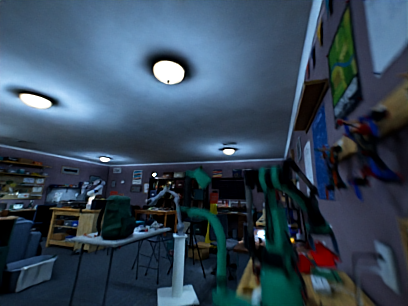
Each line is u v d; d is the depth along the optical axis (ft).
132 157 21.139
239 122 10.437
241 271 5.553
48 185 20.040
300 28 4.592
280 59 5.611
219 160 21.550
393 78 1.732
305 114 5.034
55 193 20.591
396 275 1.835
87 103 8.675
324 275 2.865
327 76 3.657
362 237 2.510
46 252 12.911
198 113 9.434
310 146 5.700
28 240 9.373
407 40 1.543
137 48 5.328
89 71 6.398
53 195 20.405
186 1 4.020
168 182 22.149
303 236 6.605
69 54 5.660
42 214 15.847
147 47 5.281
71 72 6.489
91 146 16.647
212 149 16.592
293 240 6.679
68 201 21.077
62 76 6.732
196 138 13.543
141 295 7.612
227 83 6.867
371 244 2.287
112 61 5.879
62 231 19.552
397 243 1.804
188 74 6.411
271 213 1.572
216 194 14.625
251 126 10.978
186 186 2.355
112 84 7.110
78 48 5.413
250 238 1.587
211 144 15.005
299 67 5.935
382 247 1.975
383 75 1.876
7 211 7.901
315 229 2.247
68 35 4.994
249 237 1.590
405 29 1.572
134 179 25.386
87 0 4.092
